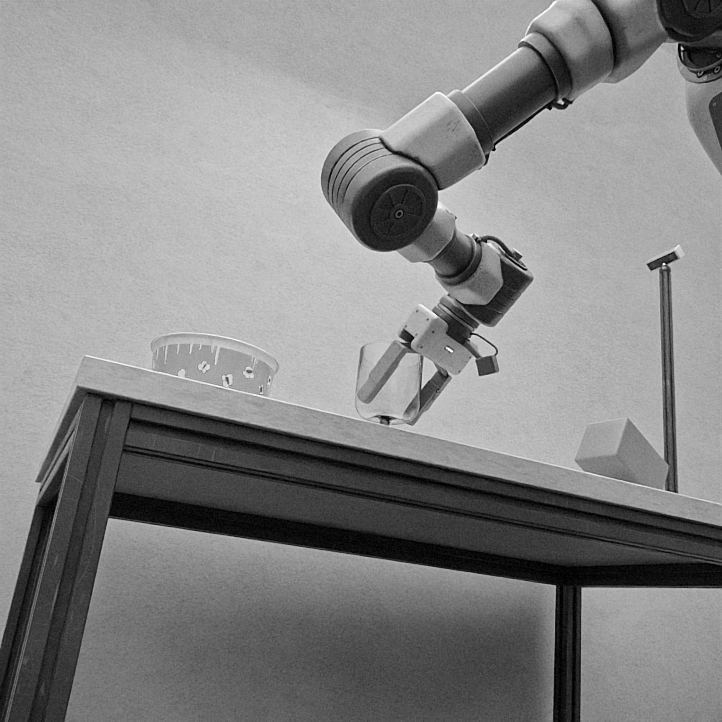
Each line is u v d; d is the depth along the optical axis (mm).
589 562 1677
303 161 1915
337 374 1799
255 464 777
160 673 1466
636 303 2298
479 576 1821
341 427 823
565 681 1727
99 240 1637
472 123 703
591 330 2189
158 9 1849
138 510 1393
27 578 1273
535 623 1854
